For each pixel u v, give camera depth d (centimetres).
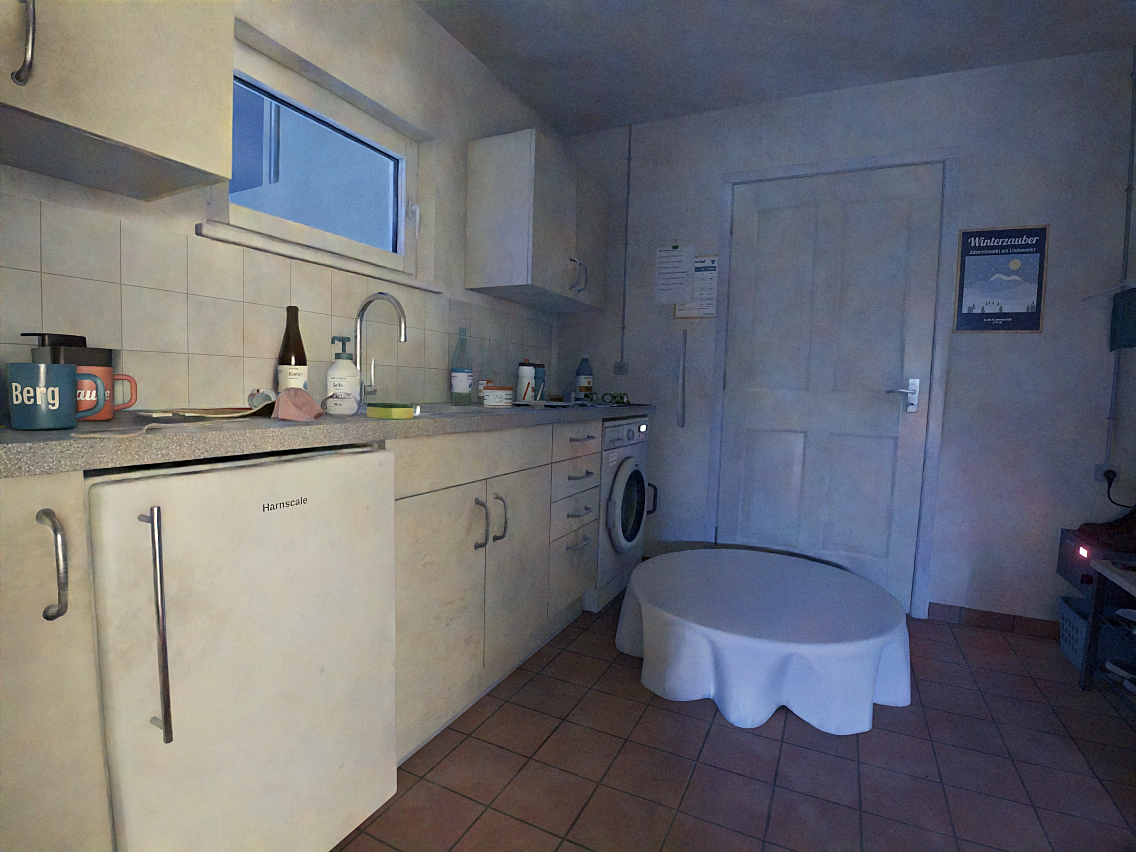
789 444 266.7
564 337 316.3
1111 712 168.3
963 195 228.4
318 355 172.1
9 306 104.3
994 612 231.6
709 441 283.3
